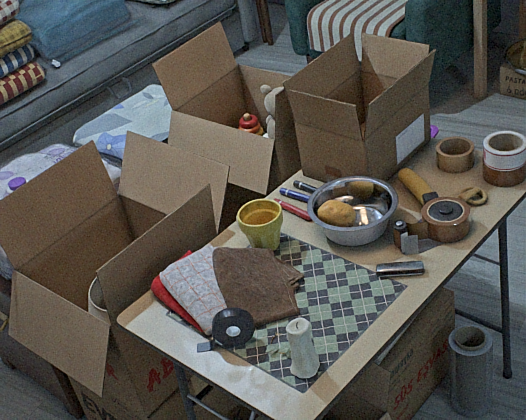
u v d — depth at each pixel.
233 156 2.177
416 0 3.207
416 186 1.904
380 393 2.058
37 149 3.584
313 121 1.944
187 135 2.274
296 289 1.745
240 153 2.160
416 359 2.219
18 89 3.373
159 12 3.917
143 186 2.196
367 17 3.444
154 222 2.218
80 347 1.917
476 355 2.132
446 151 2.054
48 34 3.578
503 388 2.356
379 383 2.050
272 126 2.268
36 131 3.553
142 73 3.900
